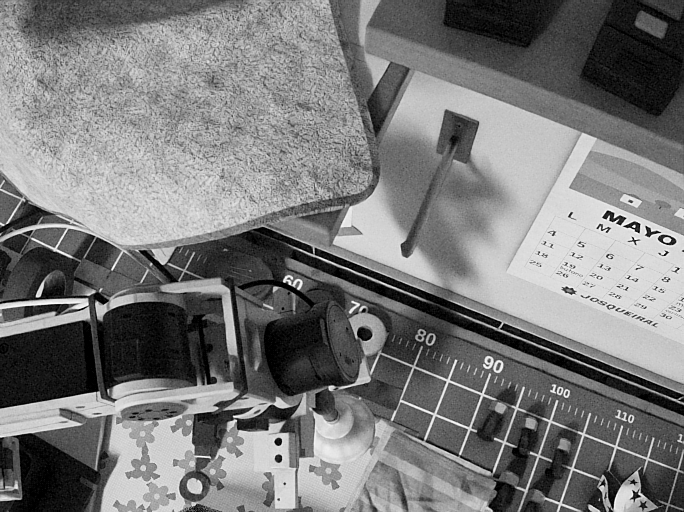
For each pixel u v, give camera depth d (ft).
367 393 3.075
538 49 0.951
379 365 3.128
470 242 2.686
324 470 2.942
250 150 1.161
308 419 2.071
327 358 1.573
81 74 1.168
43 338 1.493
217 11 1.219
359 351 1.772
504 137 2.030
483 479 2.915
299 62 1.238
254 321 1.621
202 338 1.663
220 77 1.224
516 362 3.146
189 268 3.299
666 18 0.916
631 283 2.398
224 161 1.154
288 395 1.673
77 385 1.442
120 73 1.207
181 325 1.499
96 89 1.200
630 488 2.854
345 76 1.226
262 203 1.135
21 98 1.133
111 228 1.278
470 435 3.008
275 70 1.231
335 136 1.177
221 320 3.199
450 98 1.977
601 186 1.997
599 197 2.048
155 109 1.196
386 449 2.947
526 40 0.934
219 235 1.184
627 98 0.913
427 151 2.265
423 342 3.170
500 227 2.493
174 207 1.189
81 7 1.170
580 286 2.578
